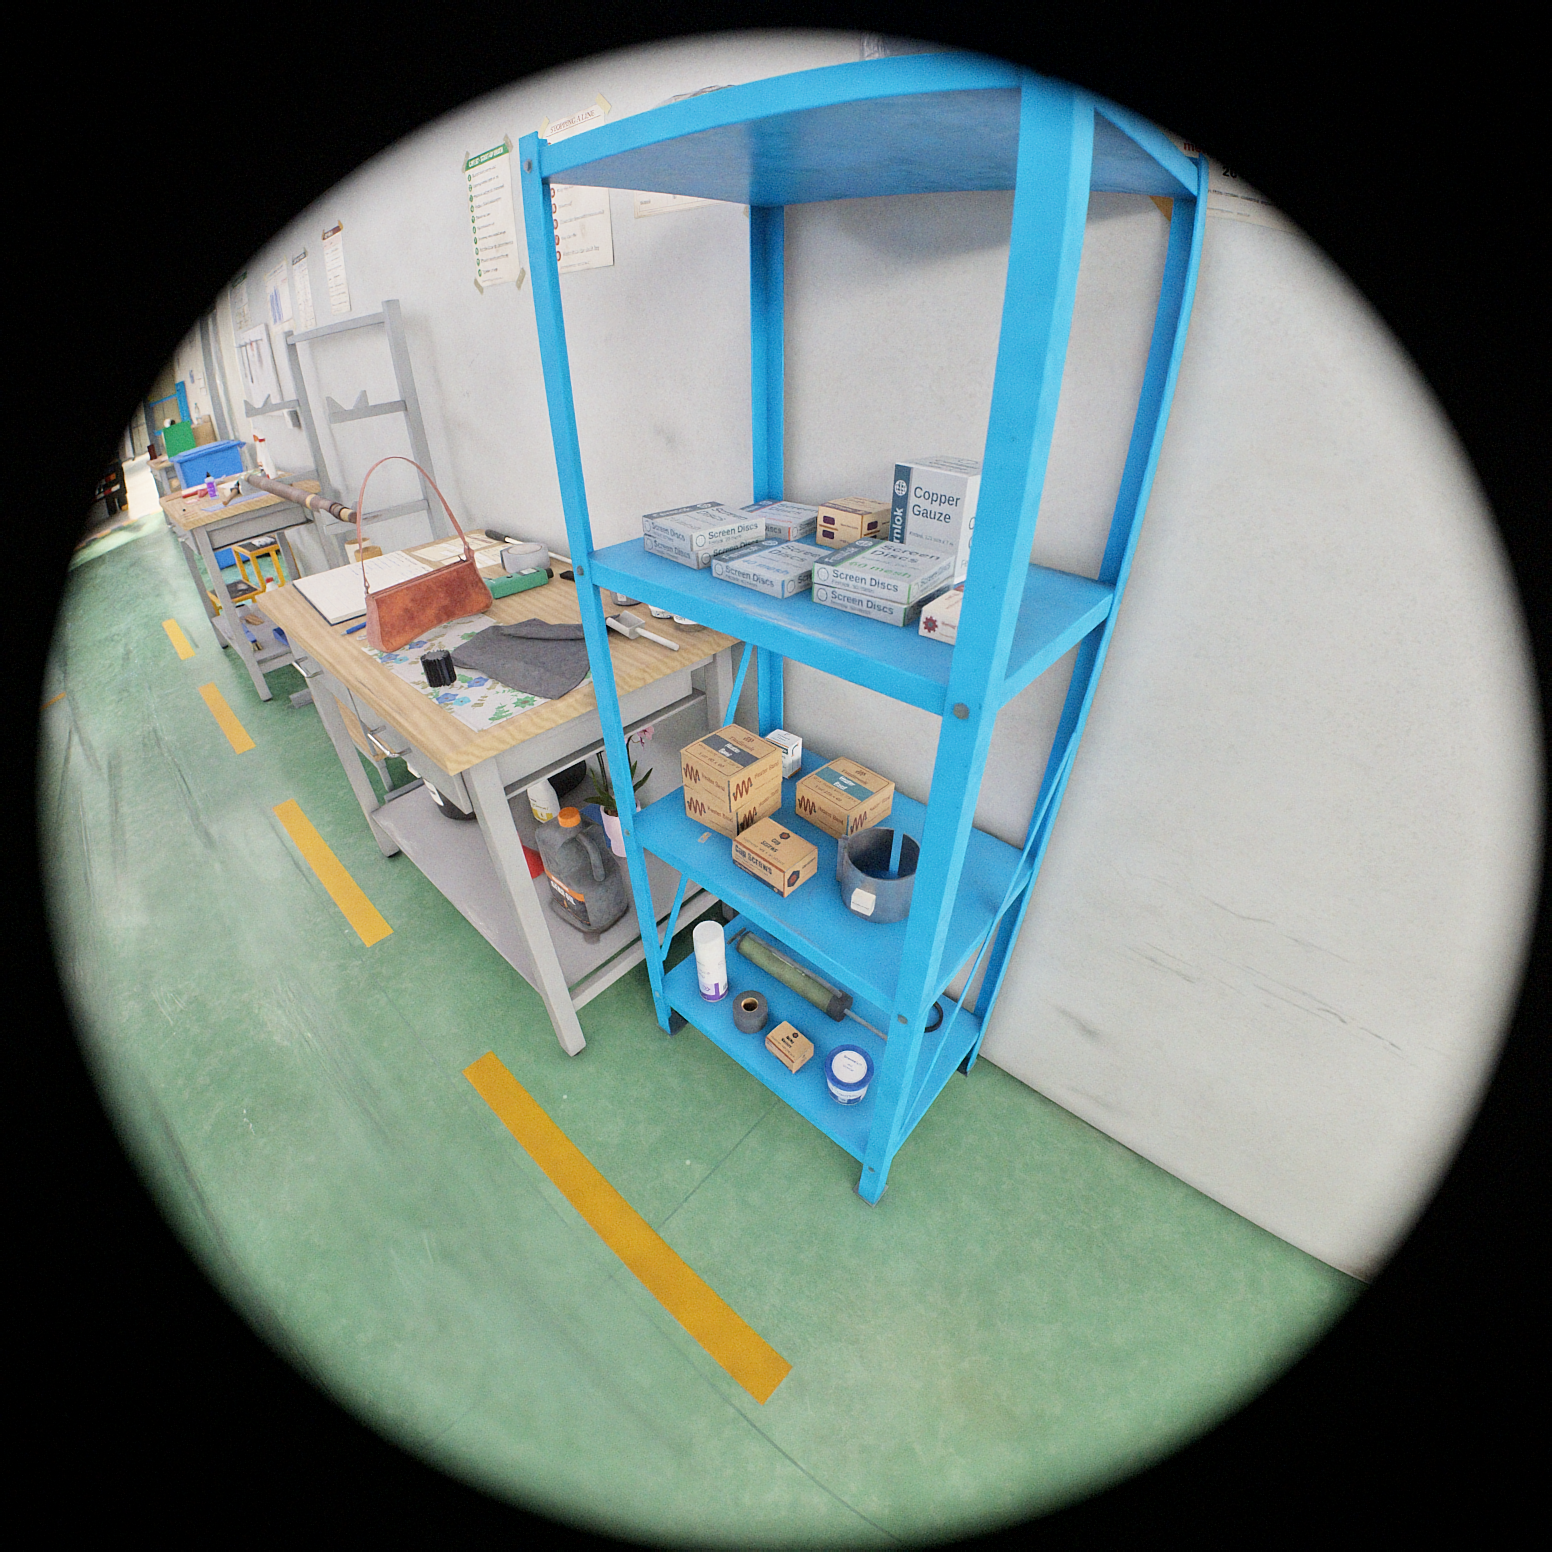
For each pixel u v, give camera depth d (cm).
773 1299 112.1
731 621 76.2
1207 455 72.3
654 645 124.1
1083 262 70.5
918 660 65.1
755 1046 136.9
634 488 141.8
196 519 233.6
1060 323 41.9
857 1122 123.9
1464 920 72.8
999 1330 107.2
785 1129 138.5
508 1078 146.2
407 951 174.7
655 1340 106.1
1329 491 65.4
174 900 185.7
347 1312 104.4
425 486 189.7
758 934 161.1
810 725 139.5
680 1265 116.5
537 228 66.2
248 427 434.5
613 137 54.7
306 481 273.2
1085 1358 102.4
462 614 131.5
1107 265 69.0
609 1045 154.0
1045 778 105.3
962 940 98.4
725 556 83.3
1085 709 93.0
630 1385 100.1
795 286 95.7
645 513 143.2
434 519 196.1
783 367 101.9
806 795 117.5
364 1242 115.4
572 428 83.1
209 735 264.3
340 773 241.5
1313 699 76.3
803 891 106.3
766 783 115.1
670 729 176.5
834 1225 122.8
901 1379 101.5
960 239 77.9
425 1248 115.8
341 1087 141.7
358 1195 122.6
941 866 71.3
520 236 127.7
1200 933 101.3
